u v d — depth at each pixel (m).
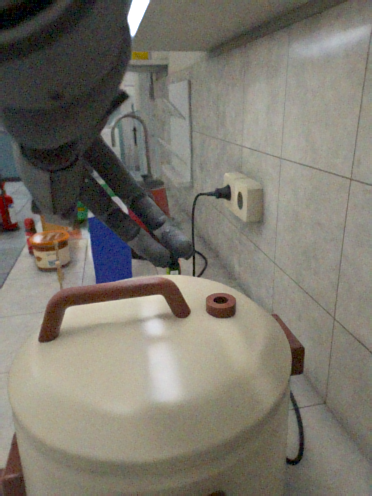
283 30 0.614
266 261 0.767
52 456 0.279
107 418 0.274
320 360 0.595
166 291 0.361
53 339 0.353
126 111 7.194
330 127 0.509
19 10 0.094
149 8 0.554
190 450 0.265
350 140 0.470
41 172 0.167
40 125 0.134
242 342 0.342
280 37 0.626
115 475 0.269
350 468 0.495
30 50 0.097
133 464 0.261
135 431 0.268
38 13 0.098
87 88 0.122
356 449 0.520
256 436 0.299
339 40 0.476
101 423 0.273
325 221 0.540
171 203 1.765
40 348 0.344
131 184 0.257
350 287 0.498
